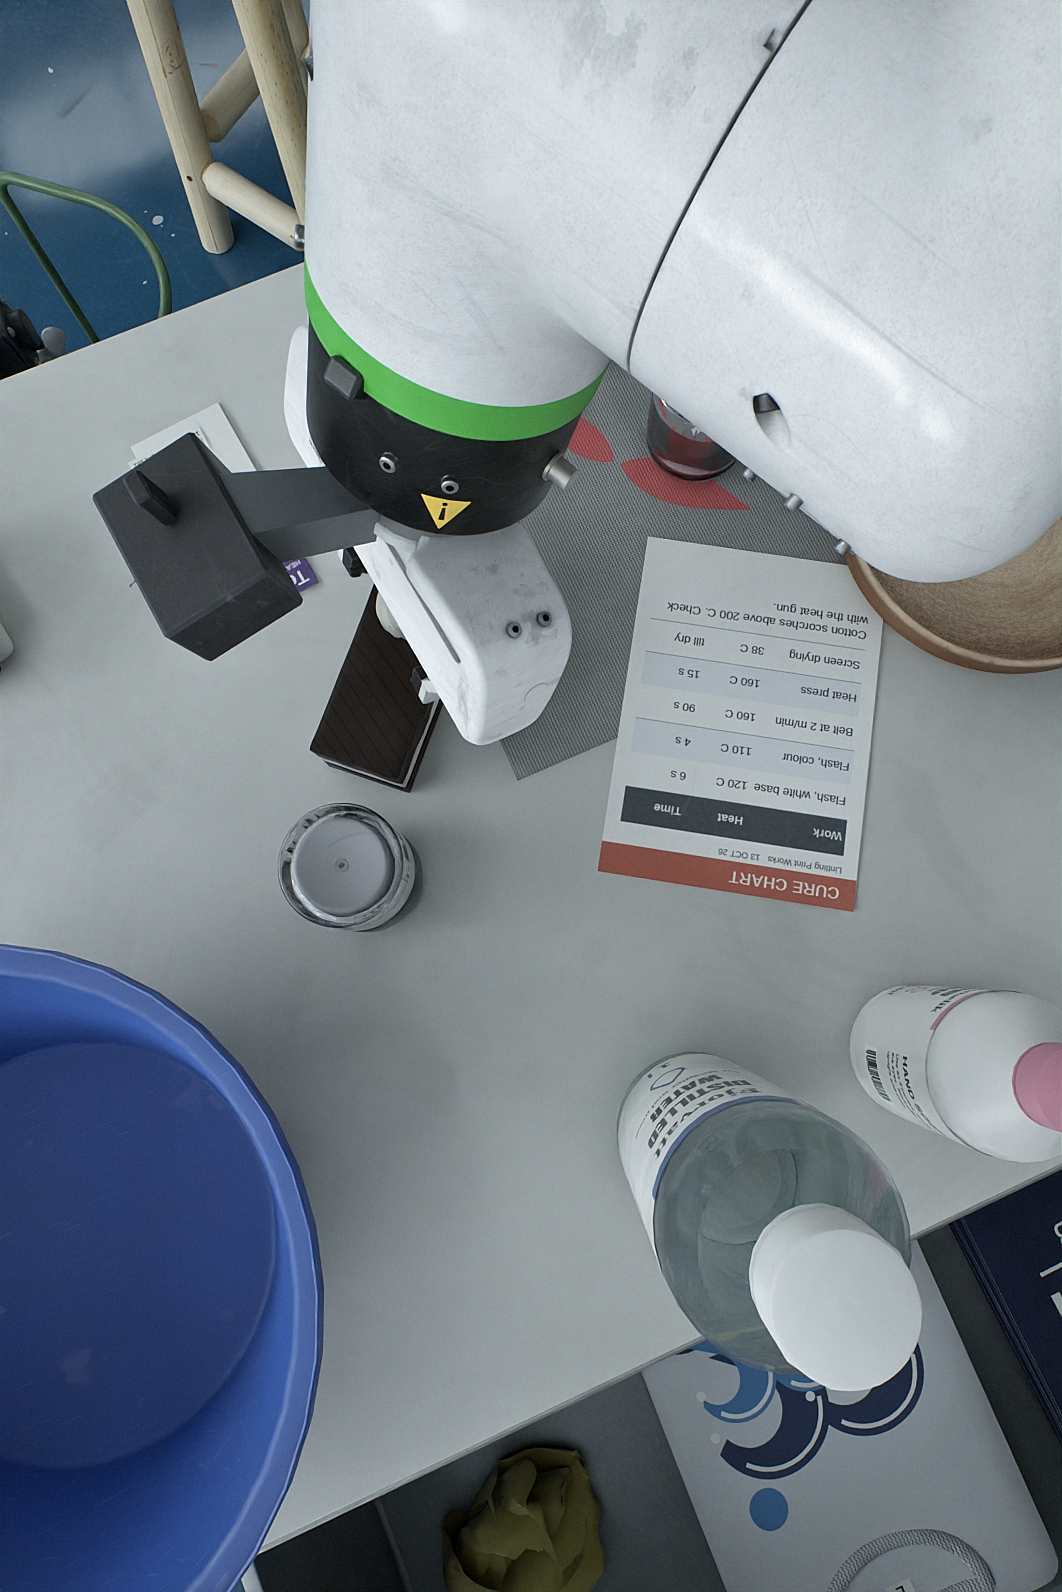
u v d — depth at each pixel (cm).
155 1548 36.6
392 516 30.4
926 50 15.1
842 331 17.1
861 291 16.5
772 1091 31.8
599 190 17.5
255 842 48.2
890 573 22.2
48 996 39.3
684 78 15.8
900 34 15.1
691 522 51.0
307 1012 46.6
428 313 22.6
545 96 16.9
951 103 15.1
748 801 48.1
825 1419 76.2
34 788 48.8
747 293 17.4
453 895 47.6
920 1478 75.4
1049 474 18.0
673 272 17.9
